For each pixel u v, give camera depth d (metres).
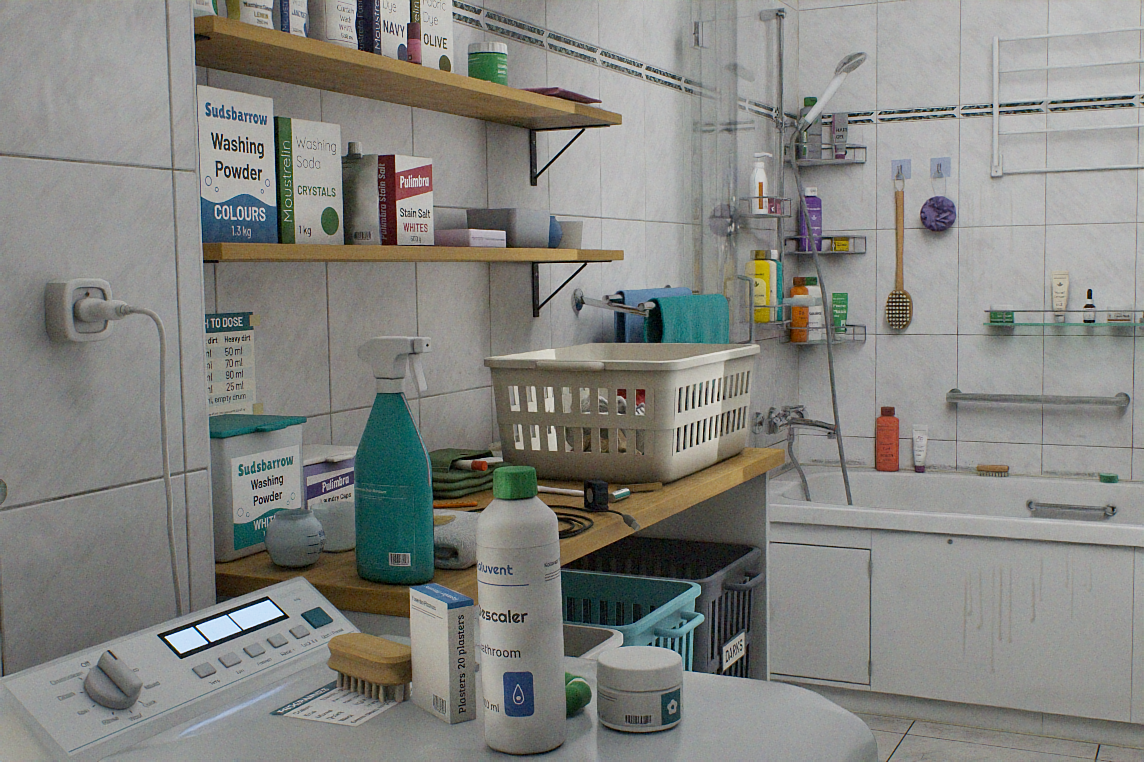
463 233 2.142
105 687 1.082
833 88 3.831
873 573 3.544
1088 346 3.960
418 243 2.070
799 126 3.879
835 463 4.321
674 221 3.341
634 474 2.122
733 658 2.409
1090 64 3.834
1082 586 3.319
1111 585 3.289
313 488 1.811
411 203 2.050
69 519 1.318
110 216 1.357
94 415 1.344
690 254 3.446
